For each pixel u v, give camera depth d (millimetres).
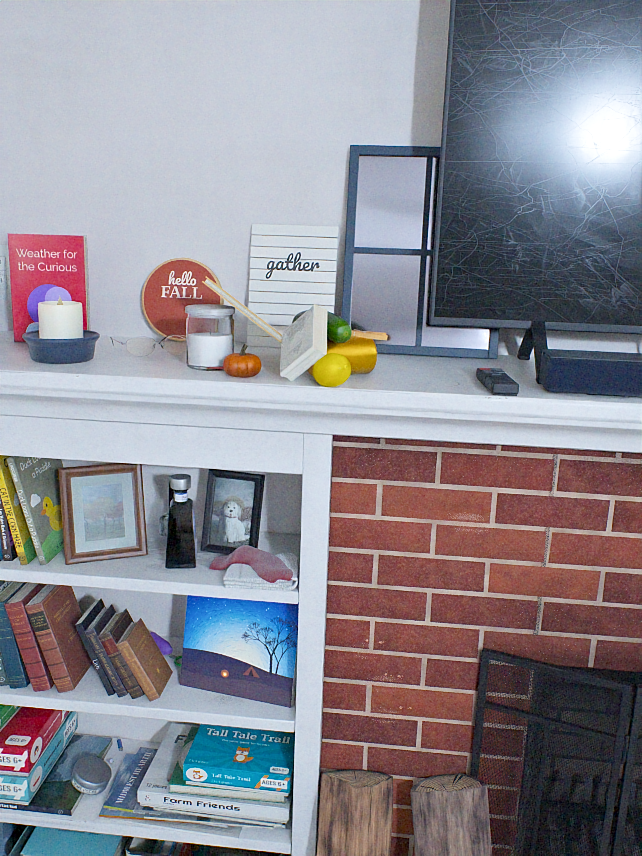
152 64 1616
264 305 1669
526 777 1708
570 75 1376
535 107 1395
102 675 1653
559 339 1660
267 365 1476
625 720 1435
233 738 1761
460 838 1527
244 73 1601
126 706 1634
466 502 1466
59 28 1619
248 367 1345
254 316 1390
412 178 1597
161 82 1622
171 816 1709
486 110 1404
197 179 1661
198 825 1709
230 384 1318
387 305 1629
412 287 1620
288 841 1680
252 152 1636
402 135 1597
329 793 1584
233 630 1668
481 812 1527
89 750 1921
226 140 1636
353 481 1485
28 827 1852
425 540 1494
